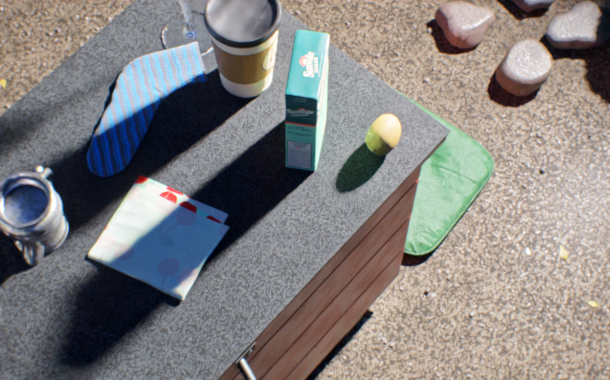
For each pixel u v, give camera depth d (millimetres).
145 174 1464
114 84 1523
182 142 1486
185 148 1482
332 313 1712
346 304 1750
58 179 1458
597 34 2176
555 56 2211
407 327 1954
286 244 1423
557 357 1935
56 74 1529
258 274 1404
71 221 1432
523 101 2164
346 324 1839
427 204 2023
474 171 2053
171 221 1430
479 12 2189
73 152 1476
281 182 1462
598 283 1997
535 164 2102
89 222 1432
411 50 2212
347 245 1534
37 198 1355
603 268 2010
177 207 1438
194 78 1522
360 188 1460
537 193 2075
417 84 2177
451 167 2057
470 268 2005
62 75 1528
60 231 1409
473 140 2089
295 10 2248
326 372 1916
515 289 1989
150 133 1491
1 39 2206
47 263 1406
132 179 1460
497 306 1974
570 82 2185
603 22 2189
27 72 2174
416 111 1512
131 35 1559
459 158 2064
